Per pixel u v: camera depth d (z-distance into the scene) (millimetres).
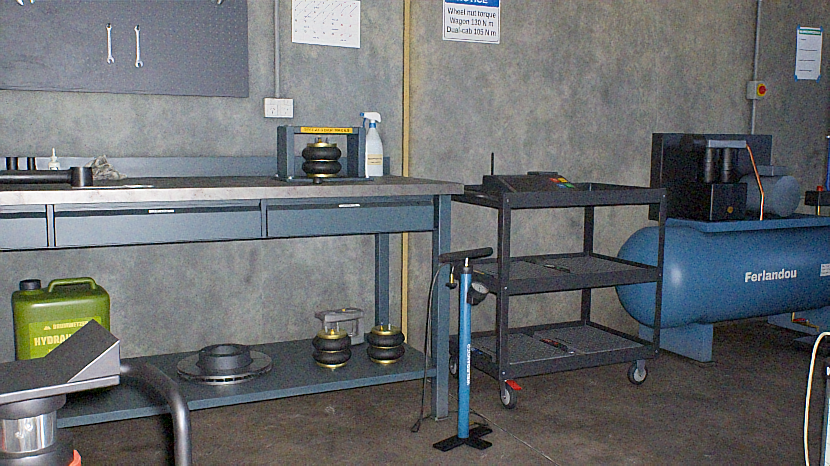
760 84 4278
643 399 3166
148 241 2392
